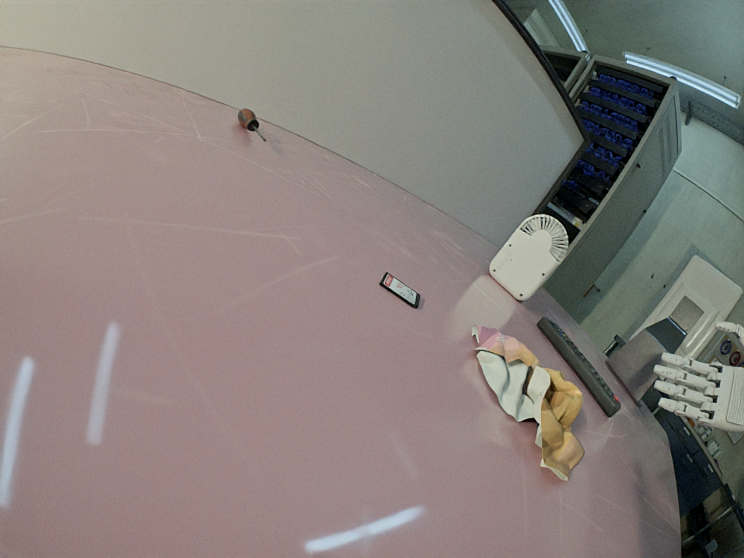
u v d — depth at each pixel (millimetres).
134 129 171
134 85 267
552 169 874
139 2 236
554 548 80
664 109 781
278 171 280
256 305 118
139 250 96
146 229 107
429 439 110
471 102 627
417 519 75
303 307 136
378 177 648
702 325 382
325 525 61
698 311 401
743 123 889
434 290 255
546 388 144
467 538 75
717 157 1278
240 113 356
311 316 134
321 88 501
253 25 369
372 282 199
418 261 296
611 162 1025
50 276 58
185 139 214
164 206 128
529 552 76
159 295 89
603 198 1098
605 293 2174
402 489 83
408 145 654
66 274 64
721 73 777
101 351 59
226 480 57
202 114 312
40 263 57
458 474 101
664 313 490
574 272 1298
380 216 357
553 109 710
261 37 391
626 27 1346
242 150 274
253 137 344
